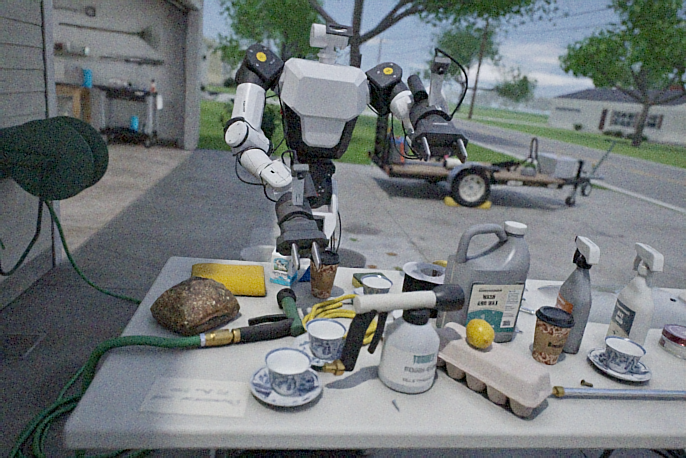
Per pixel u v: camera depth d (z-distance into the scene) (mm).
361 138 12927
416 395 902
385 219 5002
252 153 1324
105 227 3721
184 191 5095
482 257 1128
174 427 748
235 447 769
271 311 1155
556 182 6314
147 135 7251
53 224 2859
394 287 1391
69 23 7162
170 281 1246
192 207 4549
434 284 1199
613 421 899
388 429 804
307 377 897
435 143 1055
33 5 2460
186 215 4281
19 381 1894
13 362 2002
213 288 1057
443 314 1145
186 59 7520
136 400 794
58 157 2245
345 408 840
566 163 6666
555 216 6211
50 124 2200
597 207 7227
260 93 1445
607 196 8401
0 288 2362
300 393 857
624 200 8203
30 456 1553
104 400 785
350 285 1365
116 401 786
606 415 914
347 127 1542
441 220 5257
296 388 844
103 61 7369
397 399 883
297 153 1564
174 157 6906
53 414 1695
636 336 1117
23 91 2418
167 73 7540
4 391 1829
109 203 4344
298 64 1450
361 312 848
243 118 1389
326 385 897
